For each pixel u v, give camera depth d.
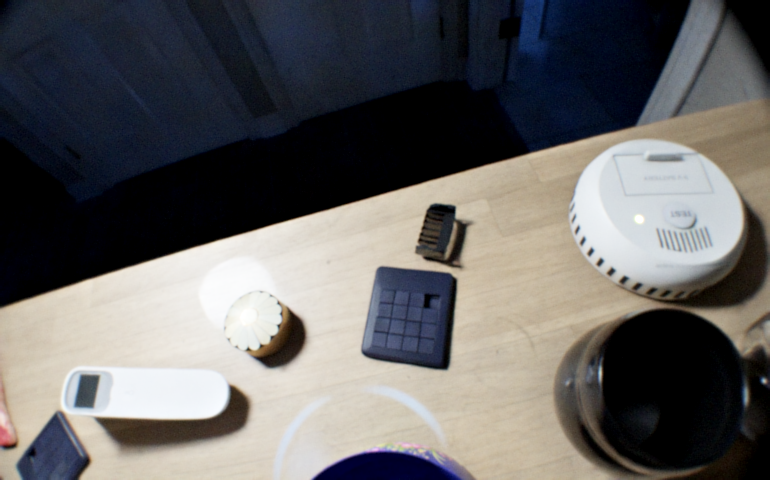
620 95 1.582
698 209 0.252
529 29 1.874
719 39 0.473
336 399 0.285
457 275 0.309
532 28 1.874
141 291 0.364
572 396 0.203
